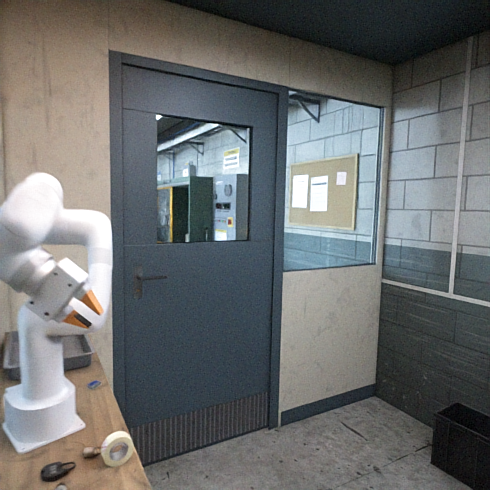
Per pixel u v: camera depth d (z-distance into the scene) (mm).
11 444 725
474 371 2097
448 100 2182
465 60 2090
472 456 1825
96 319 749
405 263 2471
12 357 1118
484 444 1777
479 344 2068
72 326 736
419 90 2344
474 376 2097
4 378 996
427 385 2356
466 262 2118
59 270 573
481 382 2065
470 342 2111
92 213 815
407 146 2432
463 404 2068
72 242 812
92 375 1022
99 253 781
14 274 555
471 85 2065
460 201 2138
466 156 2101
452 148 2170
